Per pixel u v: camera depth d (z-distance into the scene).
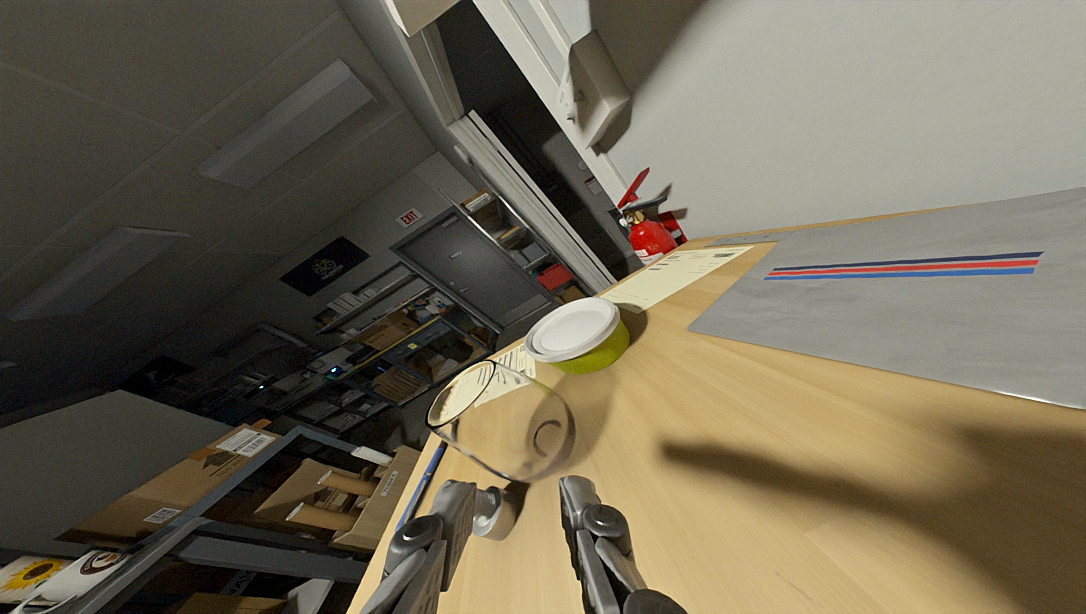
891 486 0.083
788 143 0.230
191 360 2.534
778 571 0.080
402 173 2.119
